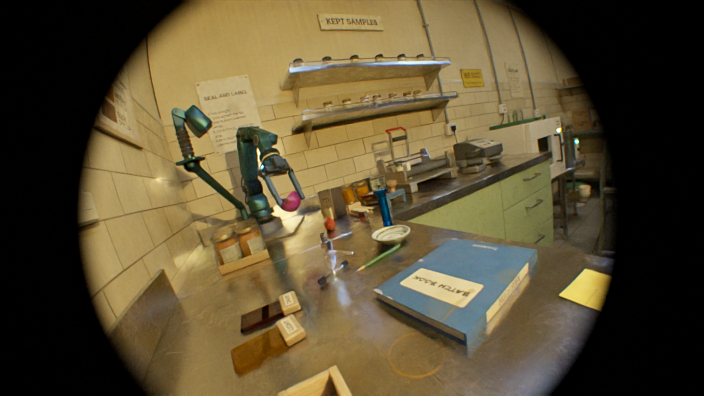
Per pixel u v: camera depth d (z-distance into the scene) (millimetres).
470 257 376
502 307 272
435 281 339
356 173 1488
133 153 585
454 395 187
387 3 1474
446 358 228
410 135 1641
